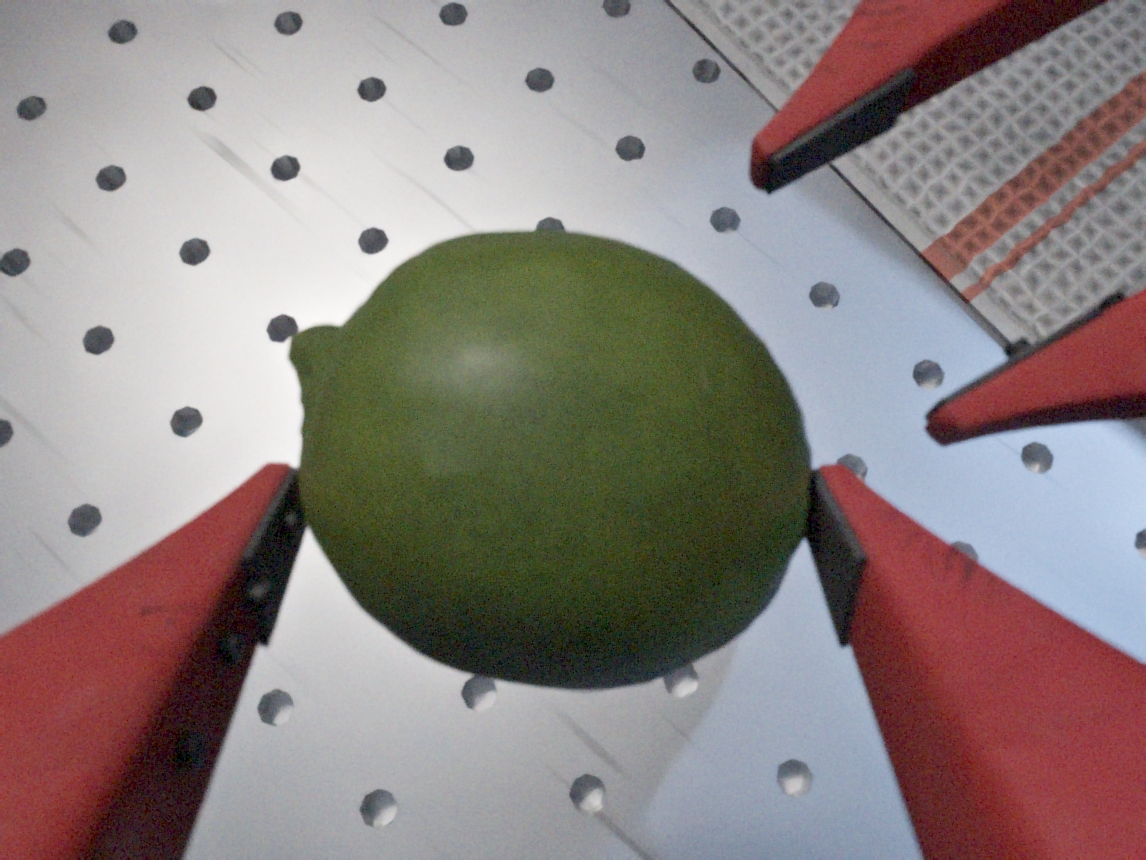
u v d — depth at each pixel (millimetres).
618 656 105
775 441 109
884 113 132
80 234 377
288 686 330
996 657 89
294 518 117
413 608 104
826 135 128
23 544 343
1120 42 403
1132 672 87
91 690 83
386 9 408
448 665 114
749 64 398
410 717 327
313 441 106
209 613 97
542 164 388
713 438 101
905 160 386
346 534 104
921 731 90
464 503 96
